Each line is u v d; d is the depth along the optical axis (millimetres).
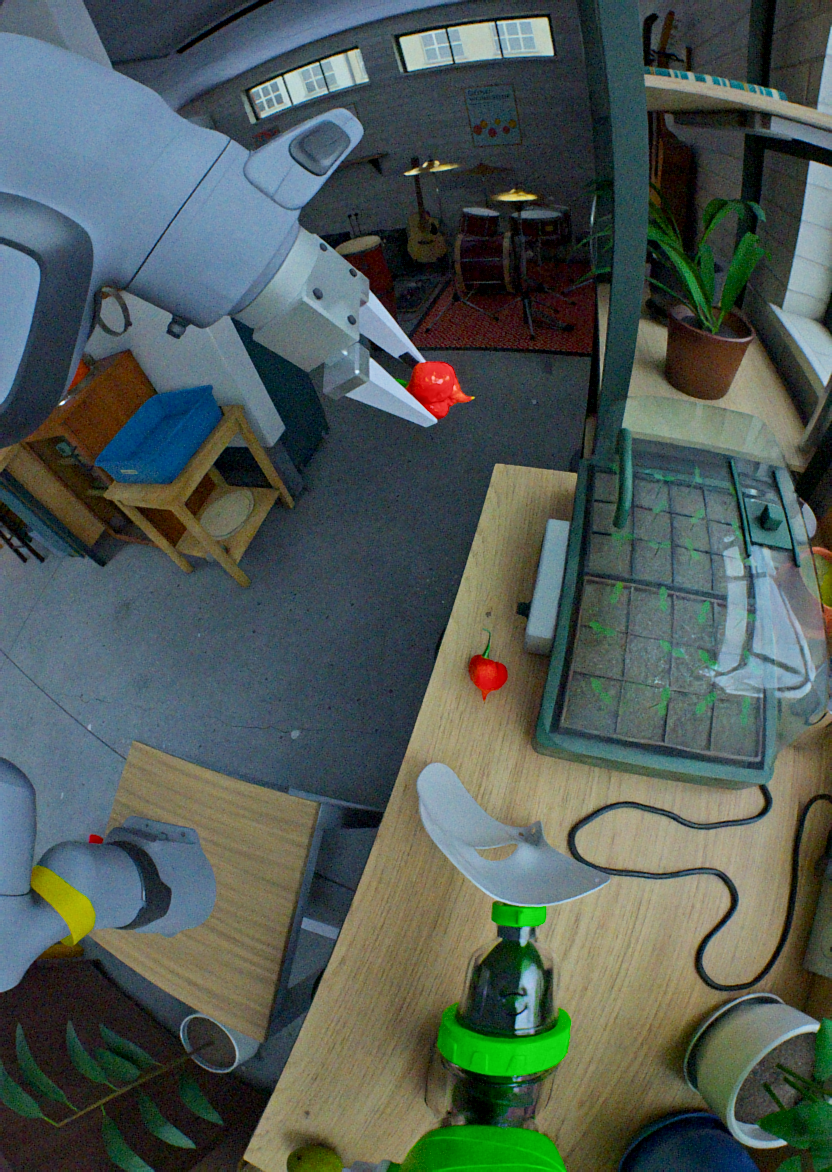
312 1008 284
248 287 149
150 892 377
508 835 333
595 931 282
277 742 1337
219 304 153
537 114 1960
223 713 1436
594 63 348
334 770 1249
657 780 342
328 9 1078
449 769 388
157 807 563
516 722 409
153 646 1679
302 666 1473
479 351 2350
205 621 1684
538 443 1812
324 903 1027
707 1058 142
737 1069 108
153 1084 488
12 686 1777
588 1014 235
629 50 134
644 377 566
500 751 397
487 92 1896
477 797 378
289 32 1313
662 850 305
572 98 1730
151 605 1814
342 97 2152
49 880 282
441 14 1301
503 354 2282
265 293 166
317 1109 208
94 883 311
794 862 246
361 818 701
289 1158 148
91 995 731
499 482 585
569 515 529
